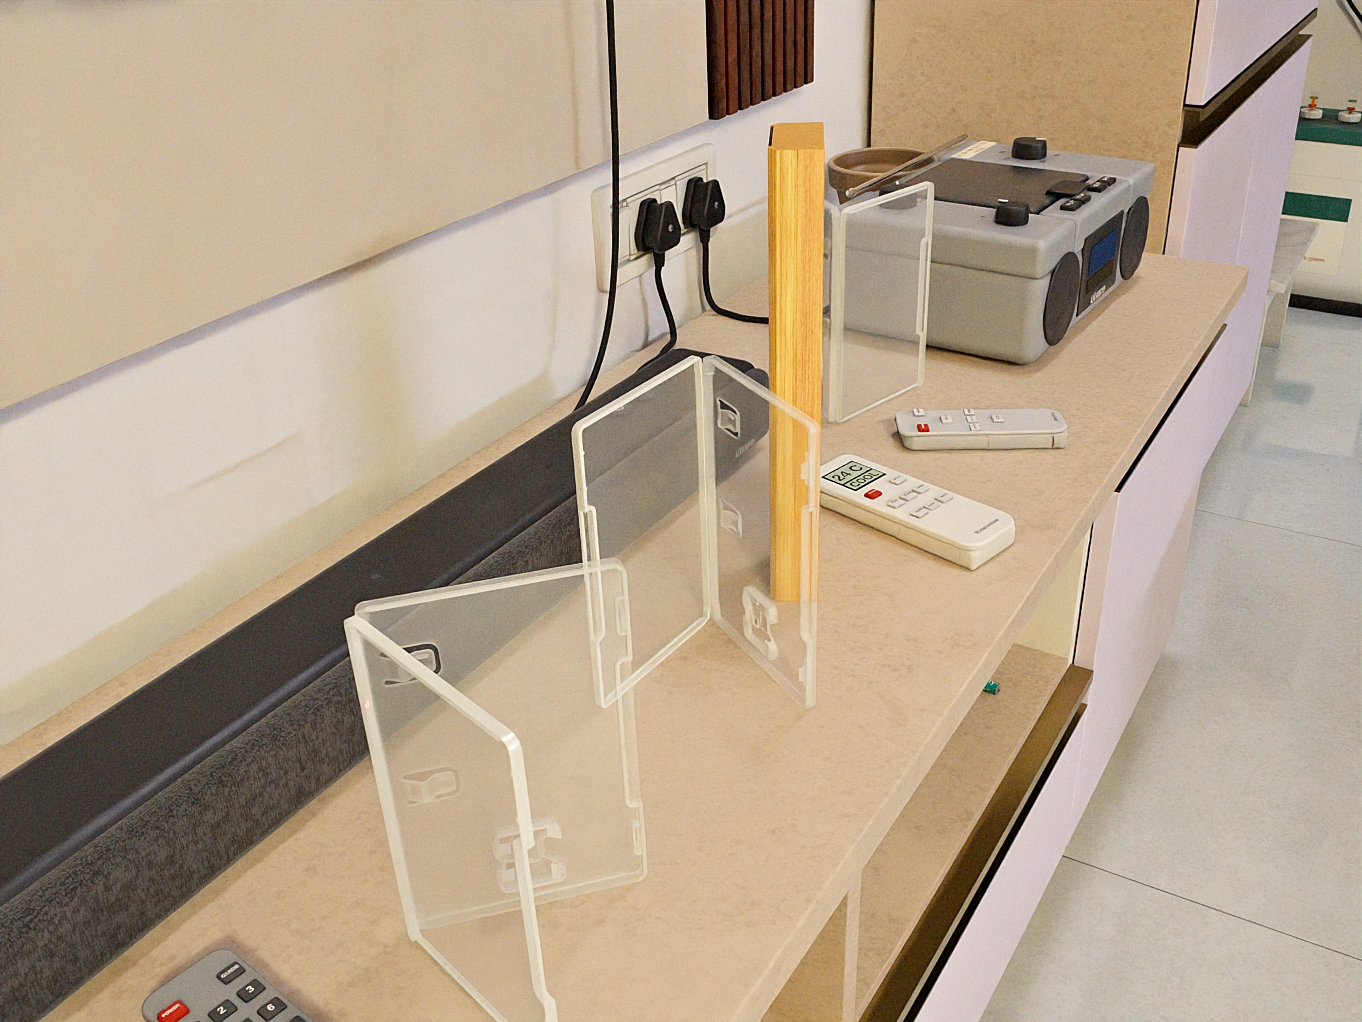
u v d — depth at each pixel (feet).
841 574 2.640
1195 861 4.191
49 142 2.031
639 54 3.357
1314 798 4.423
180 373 2.447
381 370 2.919
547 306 3.399
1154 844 4.269
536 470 2.637
